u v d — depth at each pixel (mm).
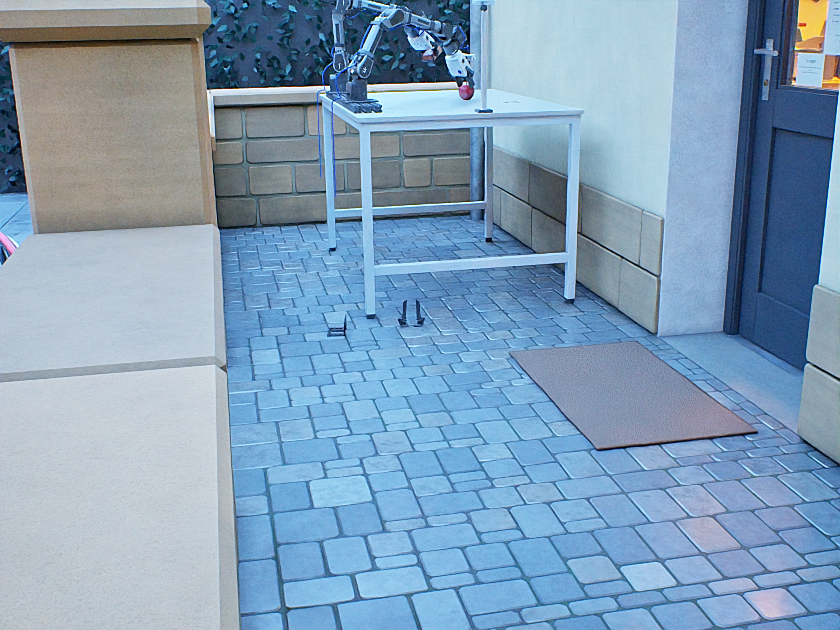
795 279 3287
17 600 660
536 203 4910
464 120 3790
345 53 4557
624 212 3840
